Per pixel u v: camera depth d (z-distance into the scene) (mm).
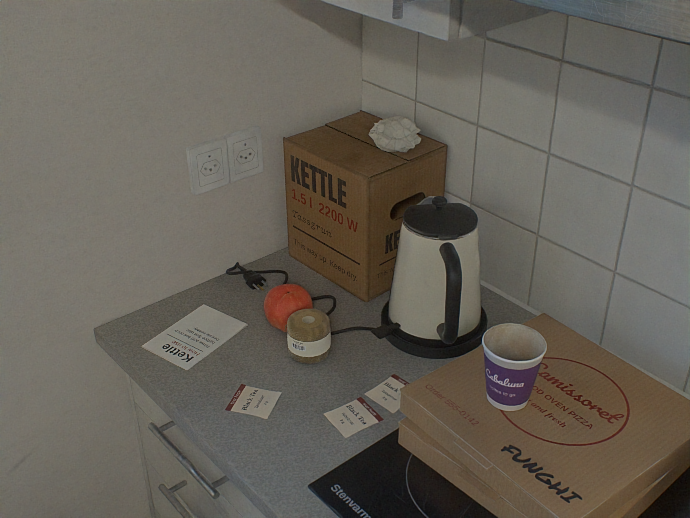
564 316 1409
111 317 1446
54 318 1371
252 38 1401
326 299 1498
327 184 1444
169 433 1437
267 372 1325
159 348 1375
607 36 1160
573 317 1394
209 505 1406
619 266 1283
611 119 1201
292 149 1484
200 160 1418
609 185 1244
